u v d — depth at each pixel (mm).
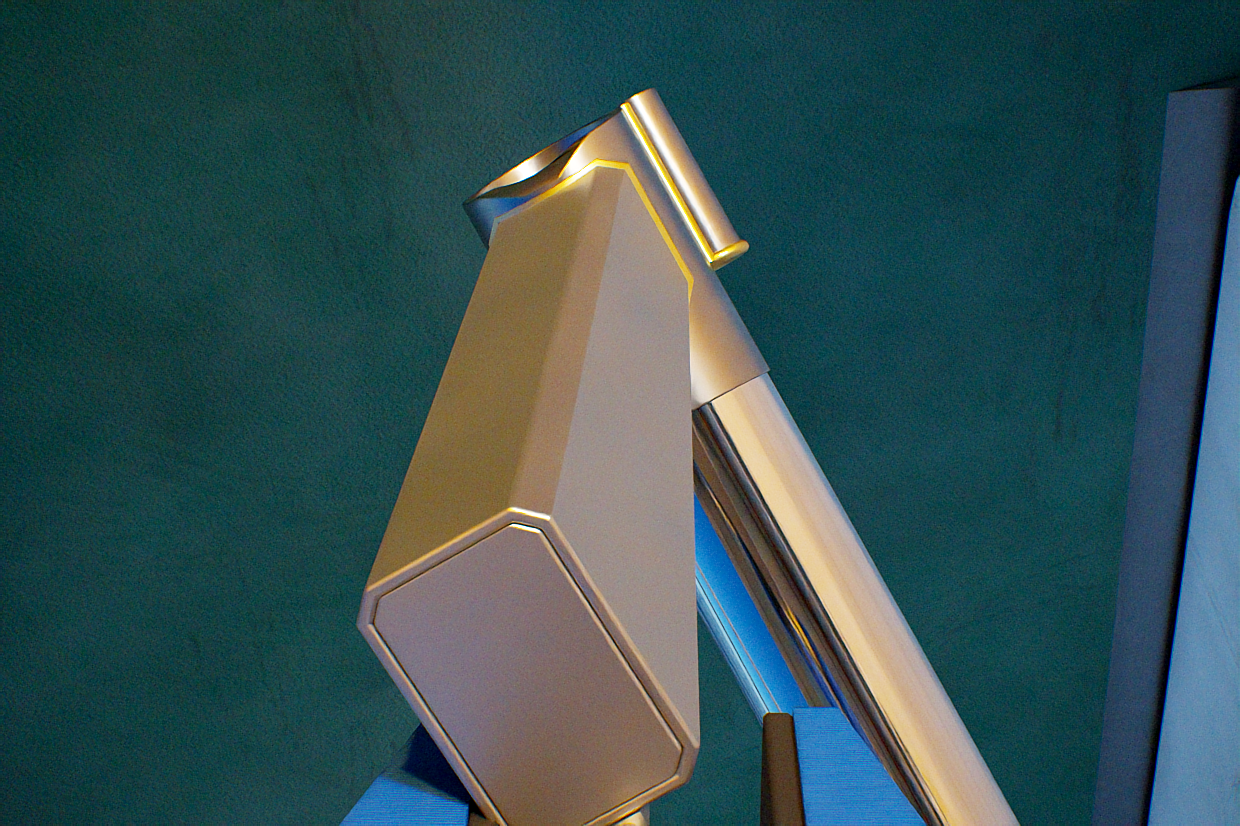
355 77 1526
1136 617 2052
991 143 1666
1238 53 1654
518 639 190
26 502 1717
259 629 1853
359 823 192
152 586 1799
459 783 199
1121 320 1809
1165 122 1684
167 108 1514
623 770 193
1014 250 1739
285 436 1723
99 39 1470
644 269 265
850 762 203
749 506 282
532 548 189
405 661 191
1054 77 1637
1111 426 1886
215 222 1582
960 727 286
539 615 190
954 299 1760
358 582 1839
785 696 283
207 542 1779
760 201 1661
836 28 1574
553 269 249
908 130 1644
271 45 1498
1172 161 1709
